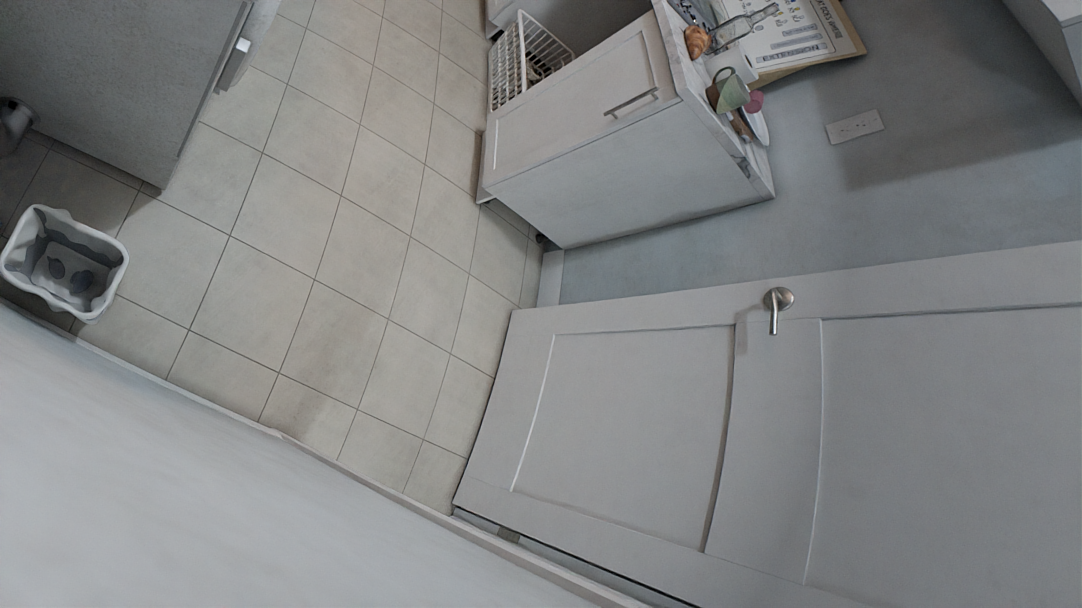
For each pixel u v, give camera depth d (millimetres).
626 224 900
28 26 806
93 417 303
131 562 110
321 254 1303
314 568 157
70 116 1129
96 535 120
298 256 1300
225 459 373
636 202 813
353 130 1406
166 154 1072
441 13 1573
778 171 431
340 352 1233
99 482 171
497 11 1399
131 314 1256
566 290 1144
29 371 362
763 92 476
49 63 912
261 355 1232
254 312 1260
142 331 1246
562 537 661
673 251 732
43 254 1286
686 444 467
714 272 582
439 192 1361
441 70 1492
